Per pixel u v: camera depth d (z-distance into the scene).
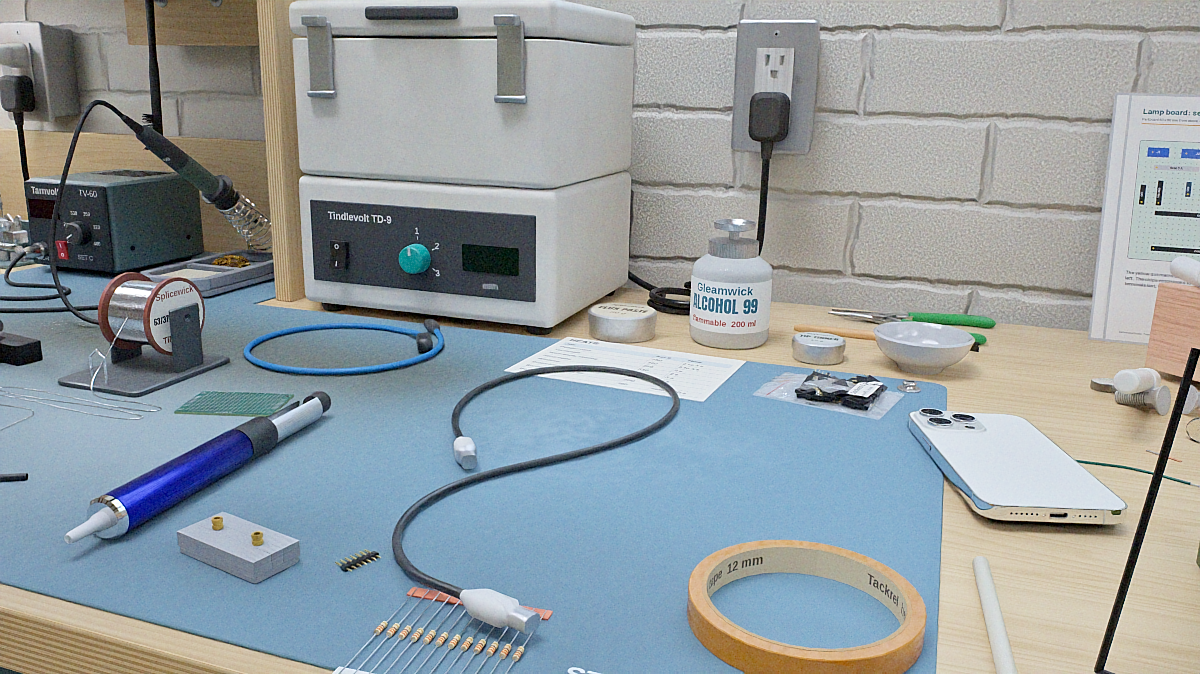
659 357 0.726
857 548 0.435
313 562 0.413
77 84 1.190
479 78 0.745
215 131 1.139
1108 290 0.810
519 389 0.647
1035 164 0.848
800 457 0.540
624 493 0.488
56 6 1.176
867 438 0.571
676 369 0.697
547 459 0.518
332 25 0.778
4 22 1.146
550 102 0.733
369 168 0.797
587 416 0.598
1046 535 0.456
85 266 0.963
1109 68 0.811
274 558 0.400
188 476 0.463
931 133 0.871
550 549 0.429
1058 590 0.406
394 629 0.361
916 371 0.707
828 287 0.935
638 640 0.360
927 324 0.744
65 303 0.775
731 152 0.937
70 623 0.367
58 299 0.872
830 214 0.919
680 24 0.925
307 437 0.554
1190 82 0.794
